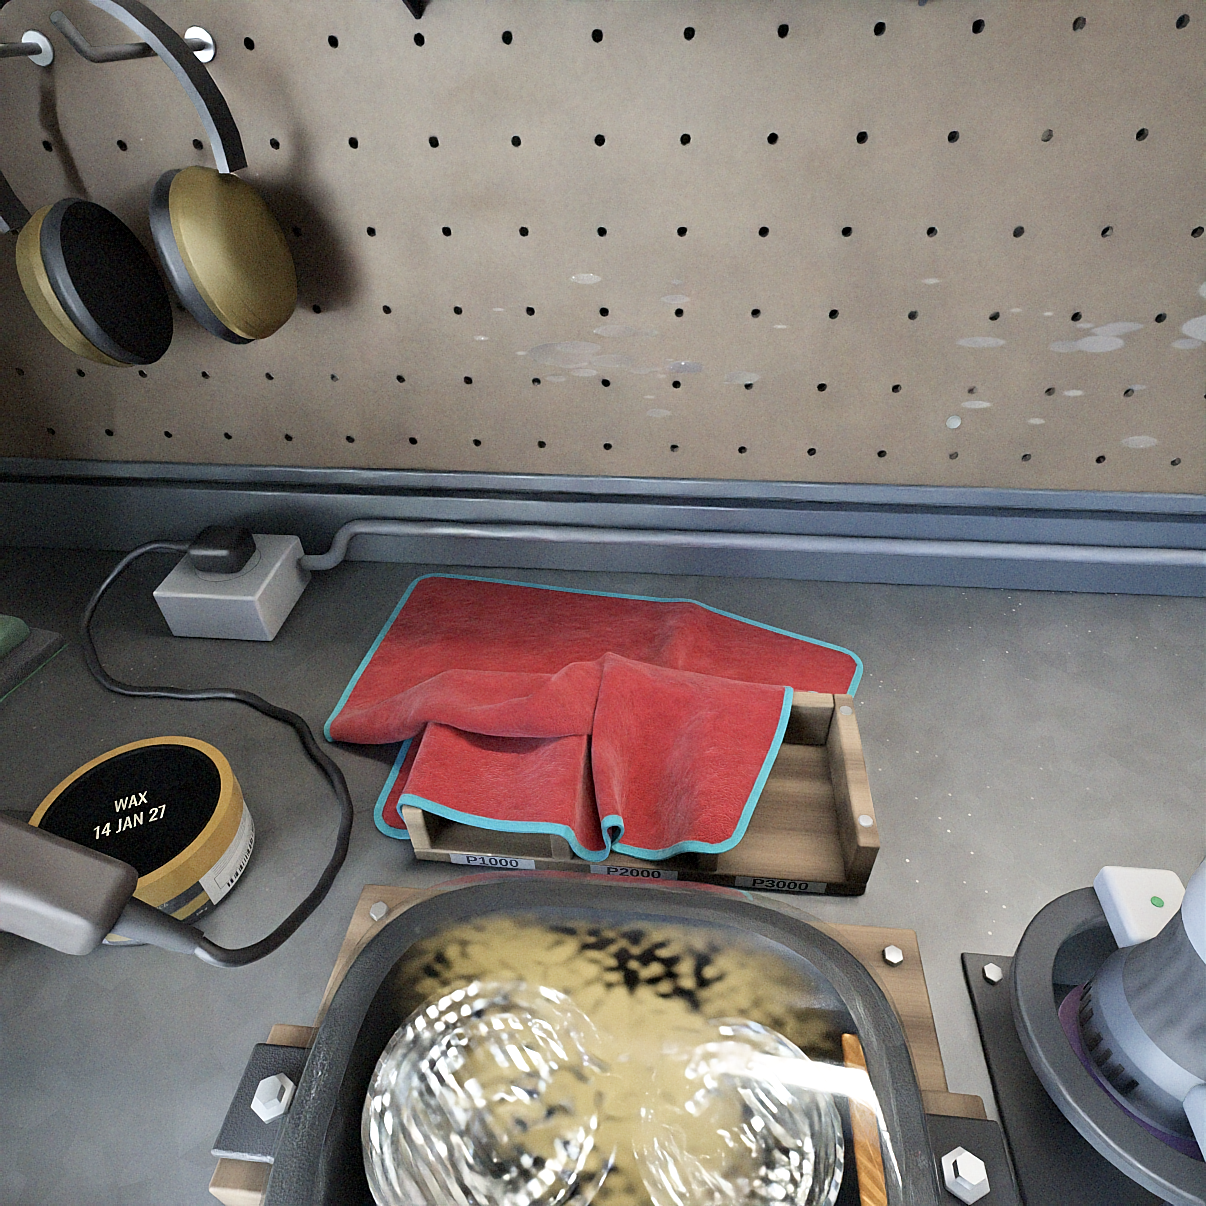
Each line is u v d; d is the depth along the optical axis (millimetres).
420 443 612
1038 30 414
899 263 493
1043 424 550
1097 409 539
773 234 490
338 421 607
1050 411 544
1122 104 430
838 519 623
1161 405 533
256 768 527
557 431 593
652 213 490
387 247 520
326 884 433
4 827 315
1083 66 422
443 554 688
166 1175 352
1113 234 471
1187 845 465
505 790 455
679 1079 264
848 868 434
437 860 468
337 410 601
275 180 501
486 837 468
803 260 498
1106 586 637
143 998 412
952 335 518
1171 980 283
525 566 687
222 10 446
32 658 599
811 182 470
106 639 632
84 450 650
